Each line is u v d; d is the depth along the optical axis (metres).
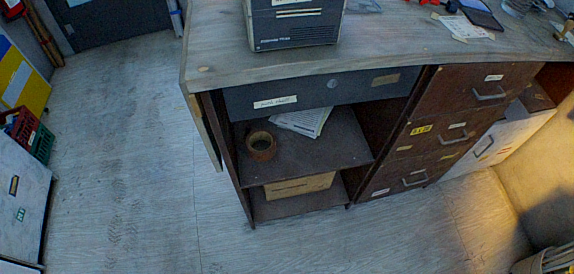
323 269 1.108
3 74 1.143
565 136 0.916
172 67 1.773
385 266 1.118
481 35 0.520
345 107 0.978
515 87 0.643
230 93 0.454
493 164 1.321
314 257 1.136
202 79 0.393
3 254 0.712
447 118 0.695
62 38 1.715
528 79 0.622
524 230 1.202
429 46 0.468
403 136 0.719
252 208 1.145
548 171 1.032
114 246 1.086
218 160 0.664
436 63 0.485
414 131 0.709
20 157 0.935
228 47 0.431
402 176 1.008
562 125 0.925
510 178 1.297
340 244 1.173
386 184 1.038
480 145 0.972
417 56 0.458
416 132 0.717
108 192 1.235
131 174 1.304
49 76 1.704
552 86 0.932
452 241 1.182
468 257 1.134
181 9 1.827
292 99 0.506
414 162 0.914
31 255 0.876
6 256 0.732
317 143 0.886
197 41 0.440
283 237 1.181
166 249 1.109
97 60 1.826
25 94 1.346
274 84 0.462
